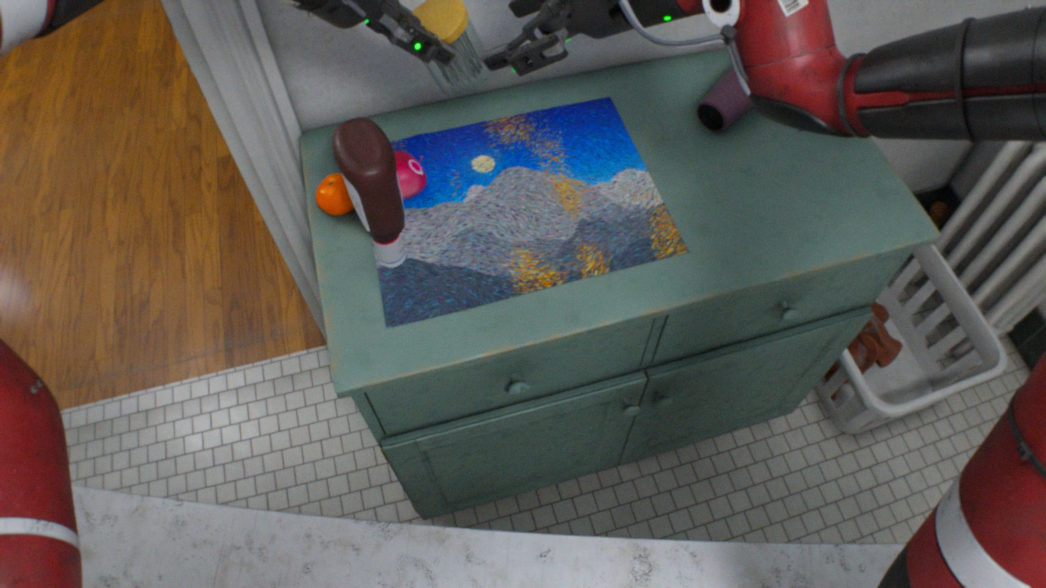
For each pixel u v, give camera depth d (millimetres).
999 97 405
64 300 1958
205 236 2075
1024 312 1672
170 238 2074
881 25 1319
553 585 756
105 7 2768
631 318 958
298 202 1282
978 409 1736
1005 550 316
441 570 766
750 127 1150
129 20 2702
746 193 1072
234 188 2176
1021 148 1486
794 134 1141
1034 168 1411
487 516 1622
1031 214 1455
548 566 767
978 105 419
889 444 1694
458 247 1020
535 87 1204
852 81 505
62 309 1941
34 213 2146
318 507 1634
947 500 372
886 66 475
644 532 1596
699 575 758
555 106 1178
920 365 1804
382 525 793
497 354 935
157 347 1870
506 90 1201
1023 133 412
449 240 1026
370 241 1031
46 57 2601
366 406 1004
